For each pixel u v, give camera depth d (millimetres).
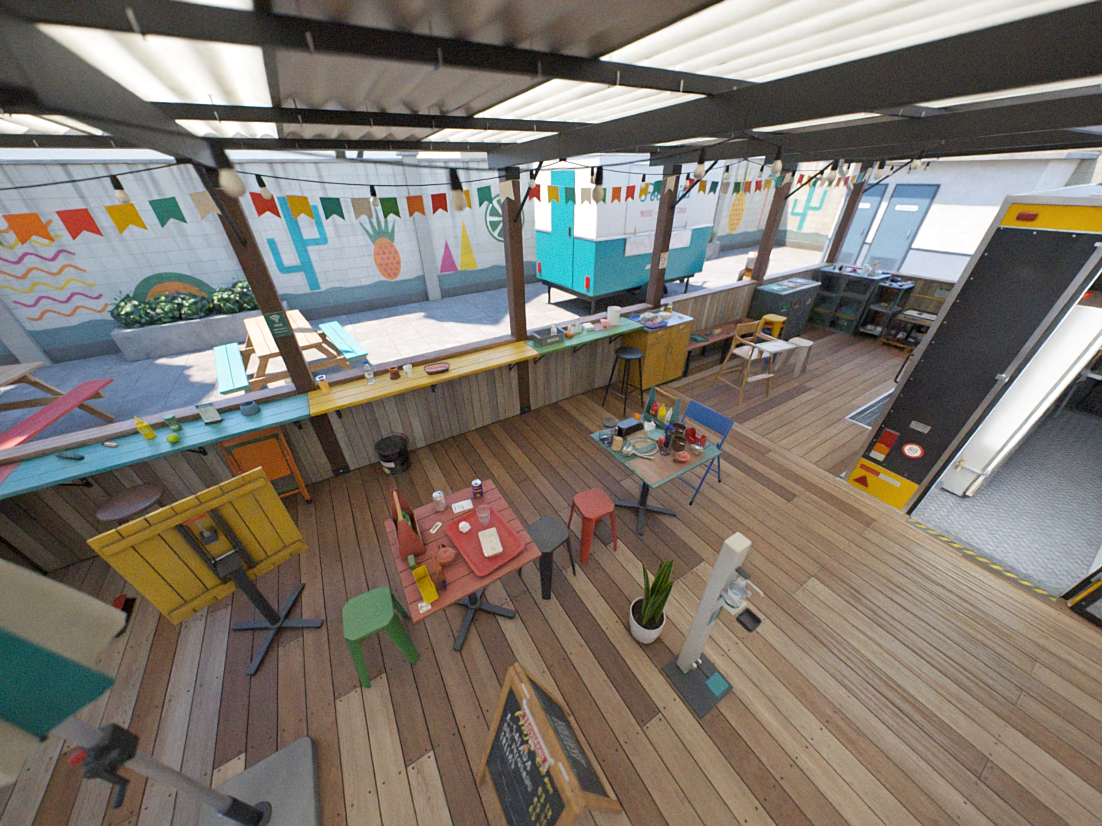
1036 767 1809
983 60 973
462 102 1842
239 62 1277
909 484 3056
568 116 2361
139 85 1426
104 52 1132
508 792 1507
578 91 1782
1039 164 7225
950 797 1729
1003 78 955
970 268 2419
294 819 1653
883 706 2025
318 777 1822
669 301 4968
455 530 2156
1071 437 3975
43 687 855
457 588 1858
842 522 3076
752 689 2101
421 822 1690
